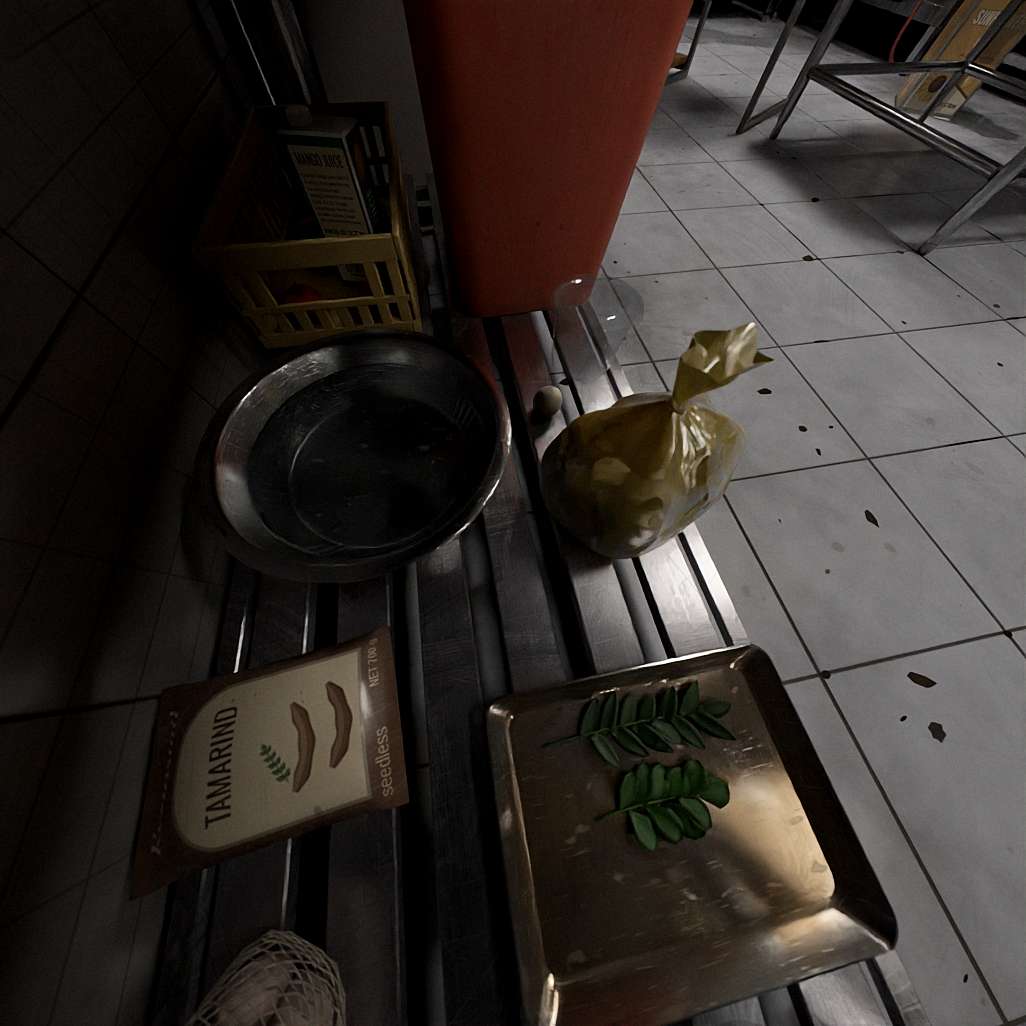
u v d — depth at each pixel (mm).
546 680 327
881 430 655
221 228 438
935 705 445
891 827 388
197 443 424
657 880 263
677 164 1181
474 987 239
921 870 372
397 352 419
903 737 428
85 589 282
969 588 517
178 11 521
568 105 347
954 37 1284
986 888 367
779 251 937
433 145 443
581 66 324
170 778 262
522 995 222
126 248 369
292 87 977
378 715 292
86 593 282
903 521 566
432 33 295
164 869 243
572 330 560
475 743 303
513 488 422
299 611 351
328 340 403
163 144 446
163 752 280
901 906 359
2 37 285
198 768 260
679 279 868
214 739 267
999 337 788
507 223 438
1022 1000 332
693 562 409
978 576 526
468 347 537
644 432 268
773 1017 324
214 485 314
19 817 225
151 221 408
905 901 361
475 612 487
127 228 374
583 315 618
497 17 287
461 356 395
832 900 260
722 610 380
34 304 278
